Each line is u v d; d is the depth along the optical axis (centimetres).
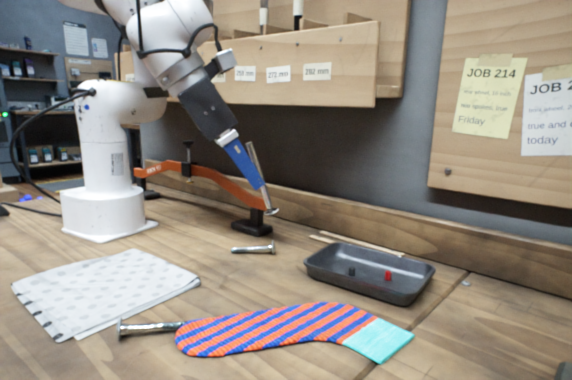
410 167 67.0
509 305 51.8
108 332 44.7
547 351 42.9
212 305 50.5
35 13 536.6
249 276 58.6
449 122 60.1
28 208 90.5
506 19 53.3
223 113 61.0
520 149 54.6
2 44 504.8
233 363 39.7
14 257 65.1
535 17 51.4
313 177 81.2
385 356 40.3
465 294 54.3
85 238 73.1
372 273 59.8
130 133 383.5
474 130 57.9
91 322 45.8
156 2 60.7
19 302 51.2
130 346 42.2
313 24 67.7
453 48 58.0
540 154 53.2
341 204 75.0
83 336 43.7
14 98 532.8
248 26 84.0
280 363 39.7
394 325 46.6
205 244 71.1
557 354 42.6
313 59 64.4
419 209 67.2
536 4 51.2
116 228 73.6
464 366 39.9
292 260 64.5
